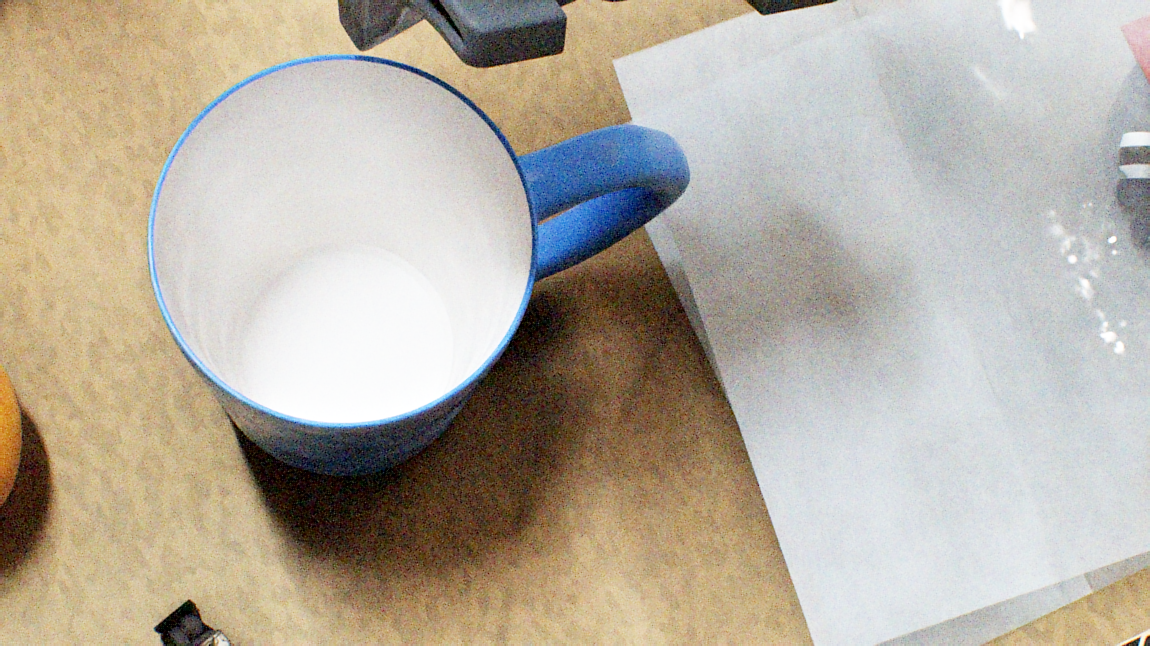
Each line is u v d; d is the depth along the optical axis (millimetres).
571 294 806
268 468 797
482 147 715
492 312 744
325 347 798
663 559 791
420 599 790
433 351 799
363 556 792
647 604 789
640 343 803
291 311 799
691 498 794
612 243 782
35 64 821
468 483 796
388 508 795
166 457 798
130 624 789
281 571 791
